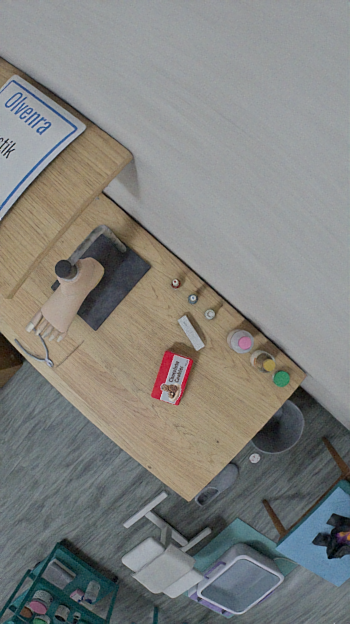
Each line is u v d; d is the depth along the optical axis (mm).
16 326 1053
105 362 1051
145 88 258
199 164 326
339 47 106
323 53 115
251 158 243
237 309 1066
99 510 1769
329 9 93
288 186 238
